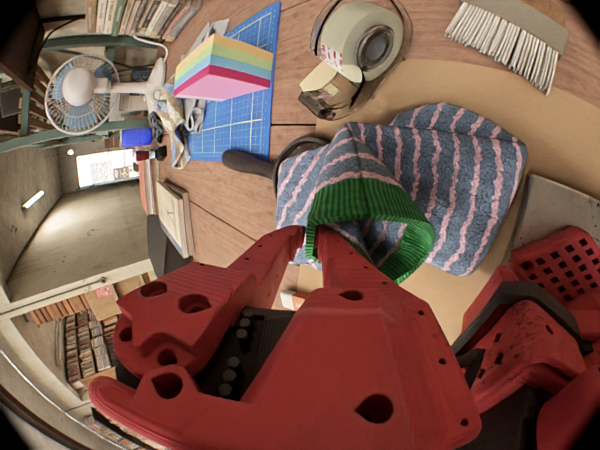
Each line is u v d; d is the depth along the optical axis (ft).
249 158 0.759
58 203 10.020
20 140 0.833
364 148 0.342
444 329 0.460
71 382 4.050
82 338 6.411
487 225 0.301
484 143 0.281
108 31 0.767
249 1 0.627
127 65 2.305
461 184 0.330
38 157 6.426
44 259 4.403
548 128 0.205
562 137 0.184
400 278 0.347
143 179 1.872
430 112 0.366
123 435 5.107
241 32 0.699
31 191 5.610
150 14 0.810
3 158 2.487
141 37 1.556
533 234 0.255
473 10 0.200
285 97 0.650
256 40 0.656
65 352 5.321
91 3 0.361
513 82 0.229
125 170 22.602
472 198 0.315
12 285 2.512
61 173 11.672
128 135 1.750
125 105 3.225
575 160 0.172
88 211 9.414
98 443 3.609
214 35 0.441
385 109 0.453
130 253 6.414
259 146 0.776
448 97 0.345
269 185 0.797
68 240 6.077
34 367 2.350
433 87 0.360
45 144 1.550
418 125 0.392
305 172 0.539
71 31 0.722
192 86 0.593
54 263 4.482
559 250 0.189
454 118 0.335
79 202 10.726
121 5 0.541
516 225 0.294
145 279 6.735
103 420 4.425
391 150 0.425
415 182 0.409
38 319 3.095
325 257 0.257
